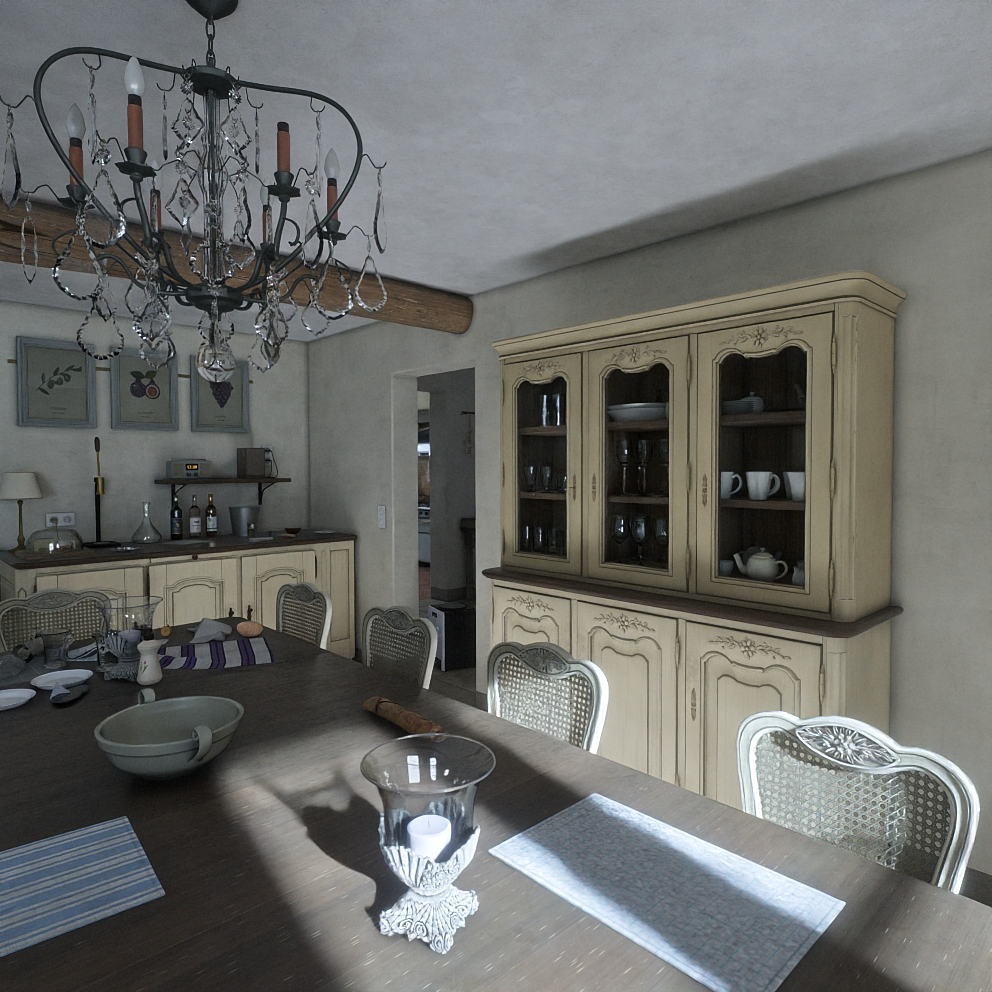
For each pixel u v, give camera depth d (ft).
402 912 3.267
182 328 15.286
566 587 9.018
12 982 2.964
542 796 4.615
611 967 3.039
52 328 13.567
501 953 3.128
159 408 14.945
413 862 3.107
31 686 6.976
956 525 7.196
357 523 15.857
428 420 29.821
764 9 4.782
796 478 7.285
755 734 4.710
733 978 2.954
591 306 10.685
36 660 7.892
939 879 3.860
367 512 15.534
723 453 8.455
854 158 7.109
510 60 5.373
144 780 4.874
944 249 7.218
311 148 6.845
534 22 4.914
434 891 3.265
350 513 16.073
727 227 8.998
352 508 16.003
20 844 4.051
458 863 3.191
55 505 13.662
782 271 8.479
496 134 6.569
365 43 5.151
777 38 5.107
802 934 3.230
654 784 4.783
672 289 9.623
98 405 14.157
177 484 14.884
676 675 7.952
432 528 24.021
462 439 23.835
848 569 6.812
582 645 8.963
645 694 8.266
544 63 5.414
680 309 7.958
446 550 23.481
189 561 13.207
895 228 7.551
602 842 4.025
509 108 6.093
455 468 23.639
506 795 4.631
